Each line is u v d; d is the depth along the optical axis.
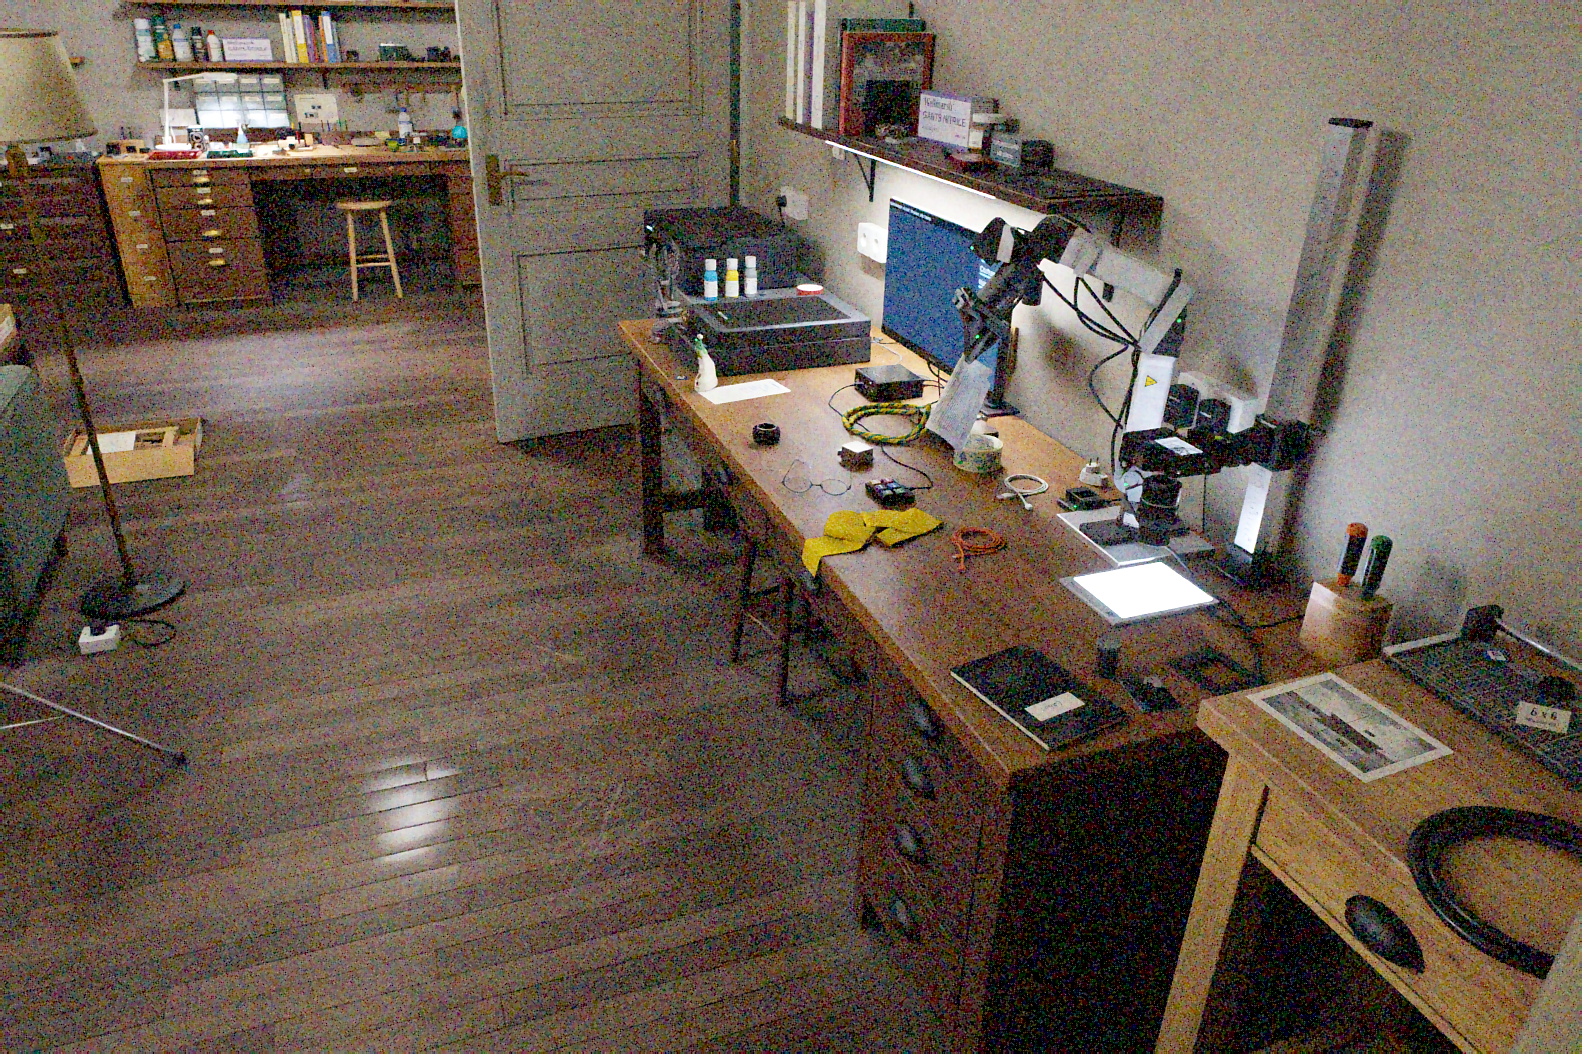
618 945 2.100
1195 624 1.771
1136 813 1.712
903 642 1.703
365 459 4.158
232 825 2.370
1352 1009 1.773
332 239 6.459
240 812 2.407
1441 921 1.087
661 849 2.334
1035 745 1.479
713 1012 1.969
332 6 5.972
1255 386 1.942
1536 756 1.274
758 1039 1.921
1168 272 1.830
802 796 2.496
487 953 2.076
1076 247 1.837
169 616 3.124
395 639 3.044
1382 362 1.692
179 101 5.907
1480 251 1.520
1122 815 1.702
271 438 4.322
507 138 3.868
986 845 1.591
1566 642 1.483
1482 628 1.484
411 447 4.272
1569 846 1.139
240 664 2.918
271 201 6.263
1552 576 1.489
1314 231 1.666
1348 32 1.667
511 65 3.783
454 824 2.388
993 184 2.170
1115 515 2.093
